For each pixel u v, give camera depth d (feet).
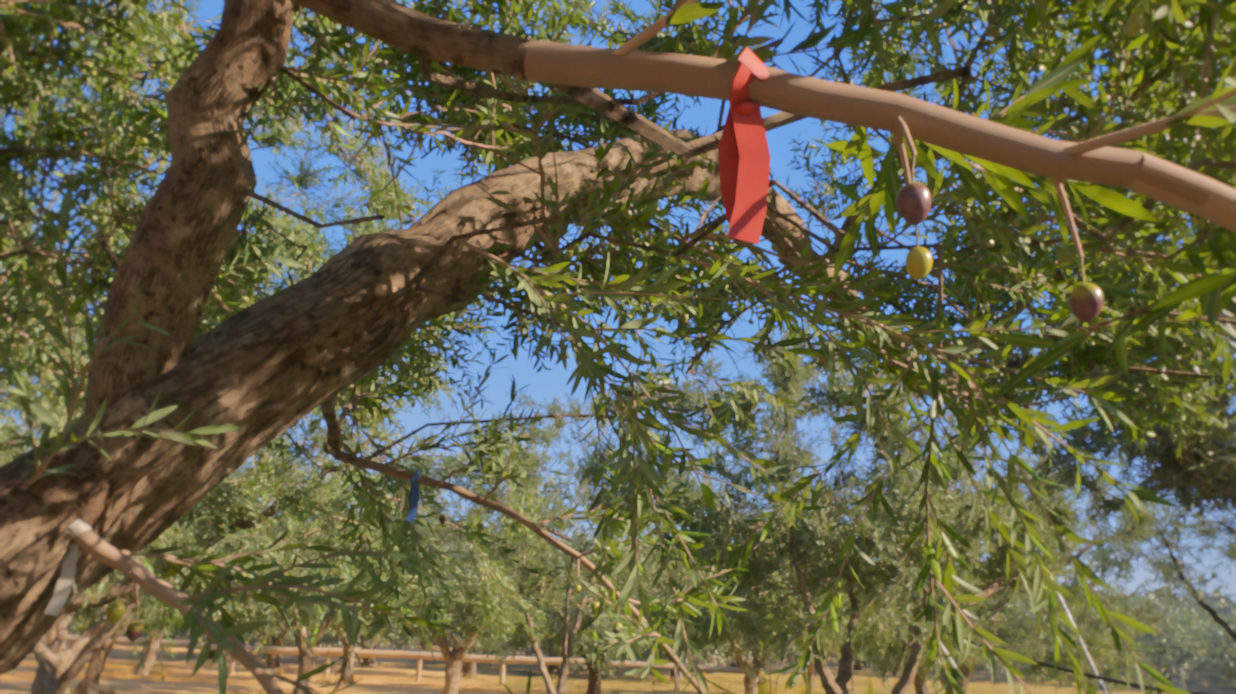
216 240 4.323
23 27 9.421
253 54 4.336
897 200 1.534
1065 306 2.315
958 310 6.268
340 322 4.710
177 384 4.189
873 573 30.569
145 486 4.093
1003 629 57.671
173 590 3.799
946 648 4.155
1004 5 7.550
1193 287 2.005
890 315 5.252
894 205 2.164
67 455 3.967
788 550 29.838
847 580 33.637
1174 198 1.617
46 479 3.884
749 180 1.619
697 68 1.707
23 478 3.852
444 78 2.430
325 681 92.428
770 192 7.065
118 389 4.101
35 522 3.768
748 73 1.665
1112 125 4.392
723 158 1.700
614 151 6.158
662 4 9.090
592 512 7.100
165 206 4.186
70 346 3.660
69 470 3.944
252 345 4.454
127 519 4.086
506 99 2.817
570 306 3.587
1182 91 4.963
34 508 3.807
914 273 1.714
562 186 5.766
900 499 27.356
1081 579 3.616
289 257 18.302
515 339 5.651
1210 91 3.949
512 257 5.595
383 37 1.791
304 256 18.489
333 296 4.752
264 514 20.476
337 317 4.697
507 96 2.804
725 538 28.824
